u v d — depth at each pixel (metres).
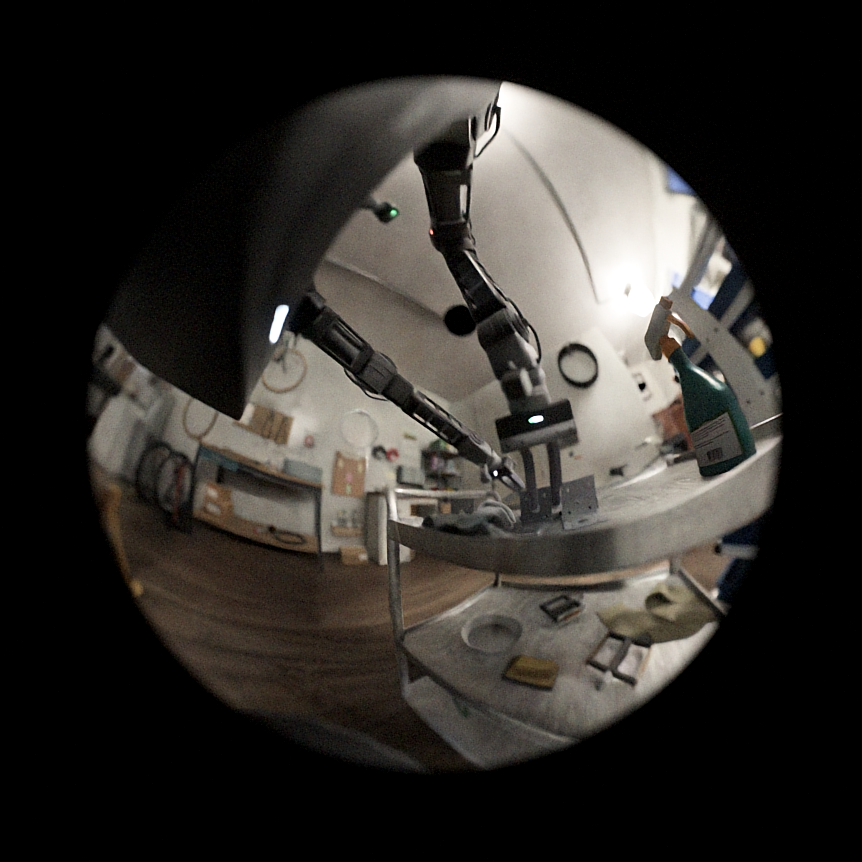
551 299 1.337
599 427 1.307
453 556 0.142
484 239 0.849
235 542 0.418
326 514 1.511
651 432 0.656
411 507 2.311
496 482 2.345
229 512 0.506
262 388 1.307
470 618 0.212
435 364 2.721
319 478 1.275
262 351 0.064
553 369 2.000
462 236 0.191
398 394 0.407
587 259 0.582
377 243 0.884
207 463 0.515
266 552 0.631
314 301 0.189
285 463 1.054
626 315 0.898
